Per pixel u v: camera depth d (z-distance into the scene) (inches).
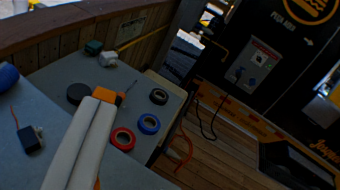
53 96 17.91
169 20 66.66
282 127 77.97
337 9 46.37
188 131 72.53
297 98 68.67
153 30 57.08
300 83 65.26
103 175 11.58
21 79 13.99
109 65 24.14
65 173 3.10
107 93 4.99
